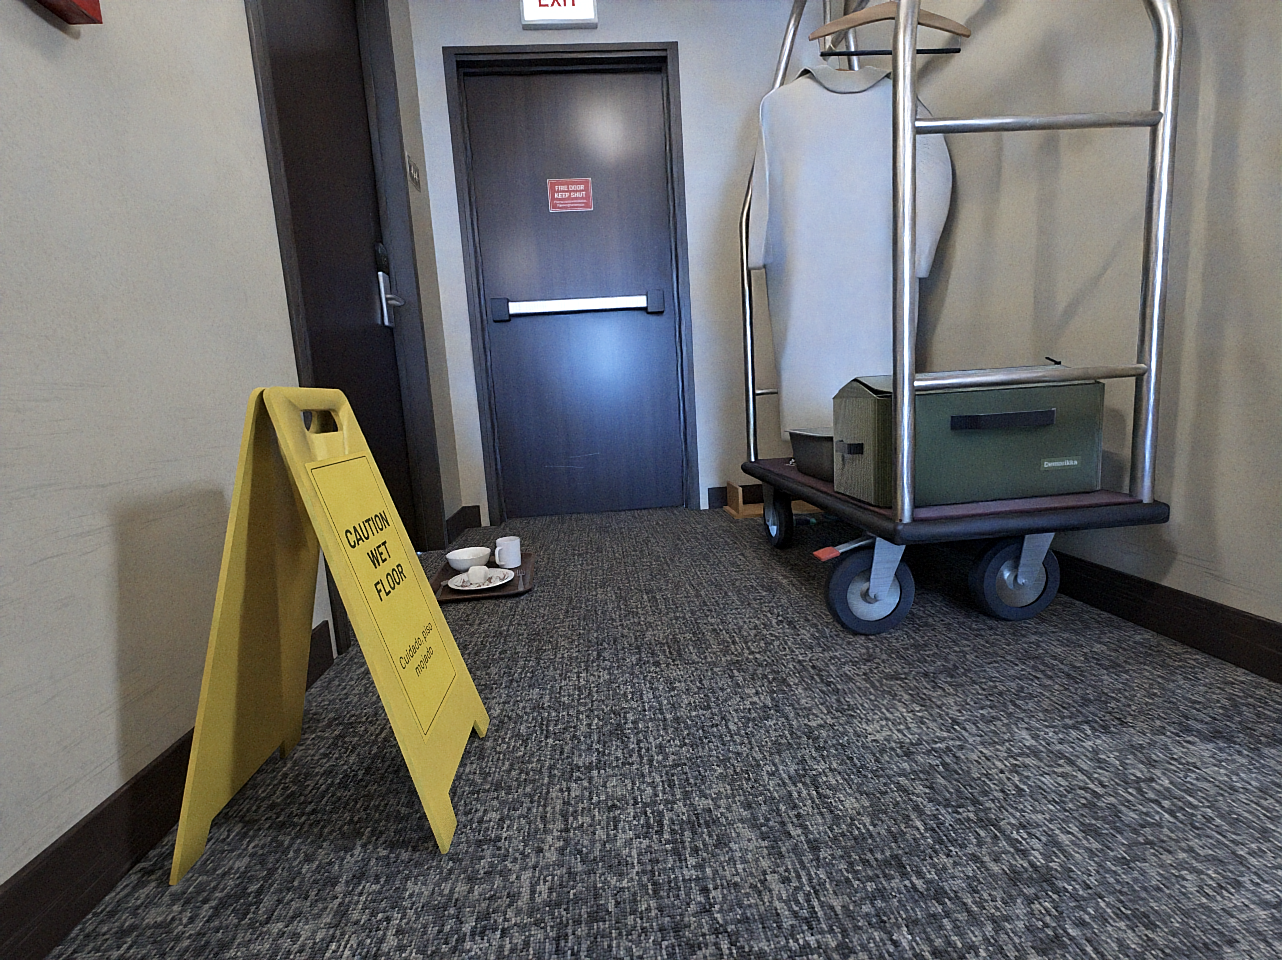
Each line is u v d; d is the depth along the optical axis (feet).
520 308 8.455
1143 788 2.467
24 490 2.080
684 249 8.408
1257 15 3.092
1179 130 3.532
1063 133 4.368
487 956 1.901
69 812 2.160
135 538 2.559
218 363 3.220
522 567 6.386
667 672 3.771
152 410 2.712
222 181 3.378
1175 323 3.641
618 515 8.938
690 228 8.413
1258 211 3.153
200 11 3.290
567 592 5.481
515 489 9.023
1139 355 3.546
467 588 5.559
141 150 2.763
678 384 8.911
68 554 2.233
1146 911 1.911
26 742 2.022
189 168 3.098
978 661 3.653
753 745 2.938
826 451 4.888
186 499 2.893
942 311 6.008
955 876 2.092
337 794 2.765
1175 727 2.866
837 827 2.359
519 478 9.004
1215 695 3.117
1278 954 1.746
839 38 5.557
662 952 1.877
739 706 3.310
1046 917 1.912
